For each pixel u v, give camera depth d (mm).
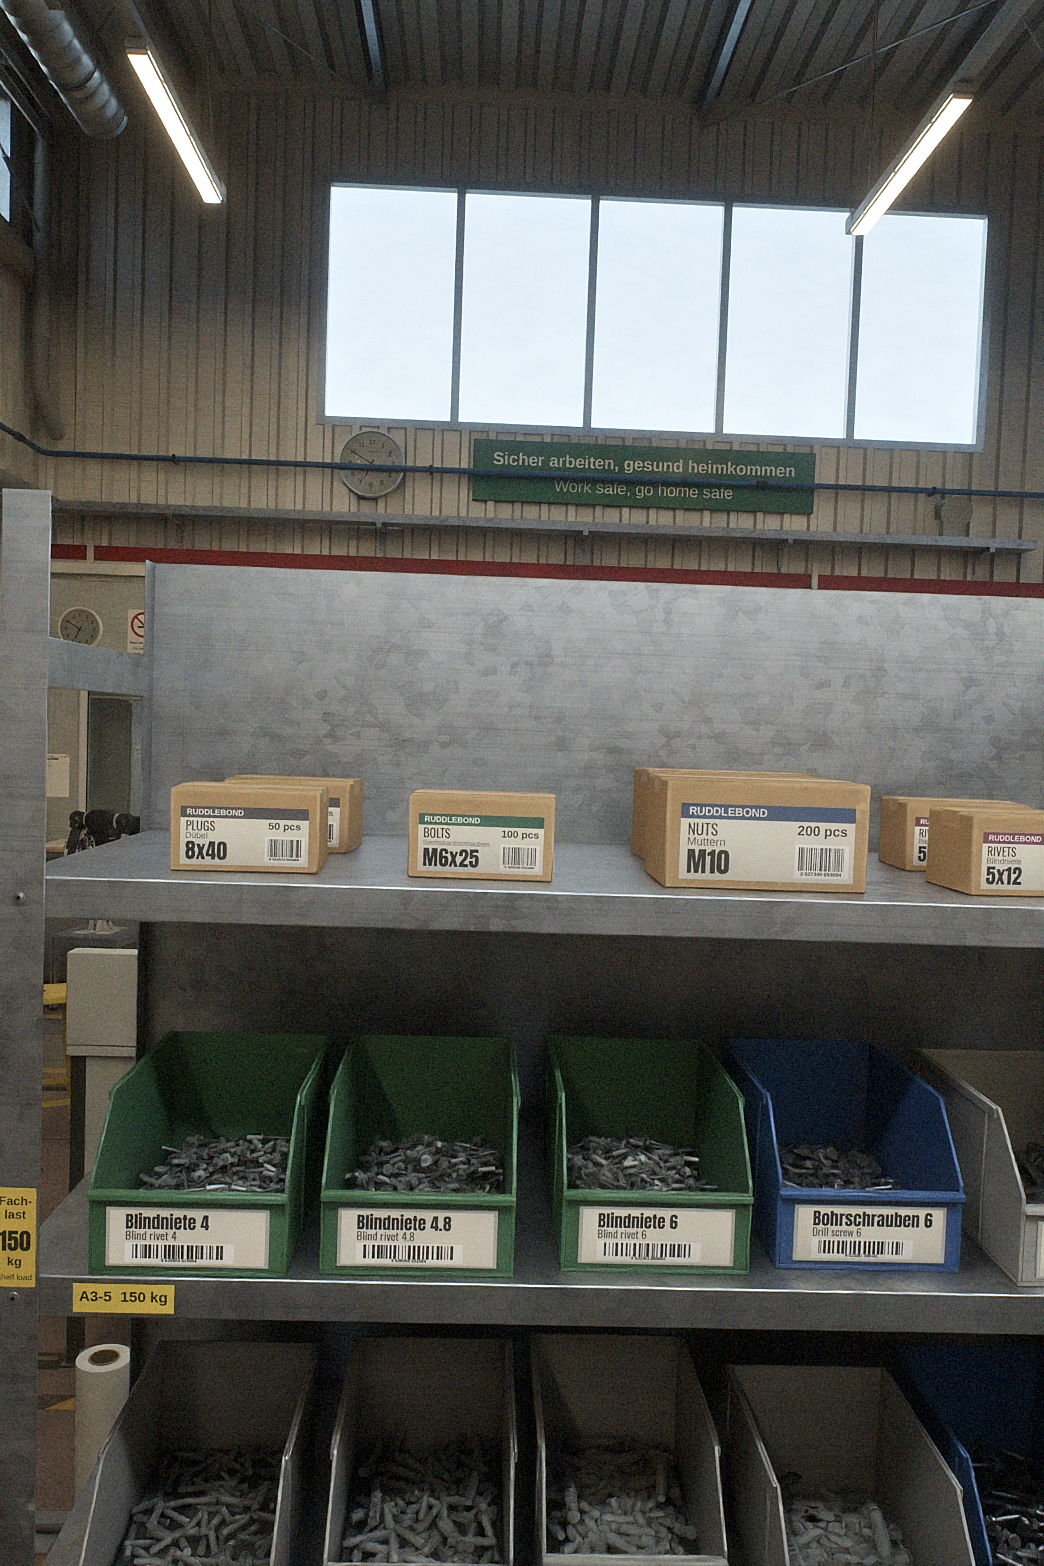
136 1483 1057
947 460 8416
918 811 1114
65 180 8161
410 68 8025
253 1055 1123
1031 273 8399
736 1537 1074
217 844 932
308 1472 1114
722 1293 908
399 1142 1140
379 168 8222
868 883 1009
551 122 8243
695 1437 1081
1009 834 951
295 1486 1027
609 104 8202
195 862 932
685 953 1294
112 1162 937
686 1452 1121
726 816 932
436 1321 902
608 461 8321
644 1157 1090
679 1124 1161
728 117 8063
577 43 7617
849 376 8371
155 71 5405
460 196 8225
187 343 8239
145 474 8278
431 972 1287
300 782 1092
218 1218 893
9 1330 889
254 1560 985
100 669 1074
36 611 863
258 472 8301
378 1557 983
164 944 1276
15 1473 895
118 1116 949
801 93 8076
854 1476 1140
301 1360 1144
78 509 7996
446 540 8366
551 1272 925
